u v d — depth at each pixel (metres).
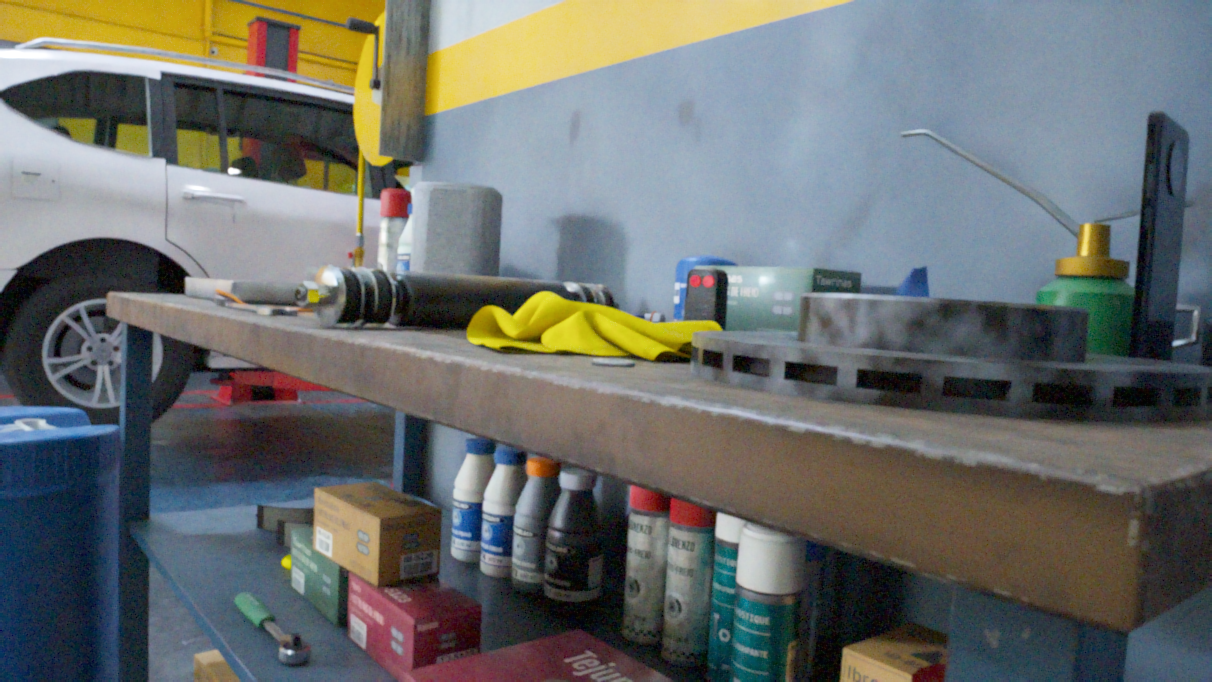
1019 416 0.326
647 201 1.173
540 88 1.375
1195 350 0.664
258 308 0.829
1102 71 0.719
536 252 1.379
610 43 1.238
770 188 1.006
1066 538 0.217
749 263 1.030
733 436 0.308
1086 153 0.730
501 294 0.793
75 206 3.361
